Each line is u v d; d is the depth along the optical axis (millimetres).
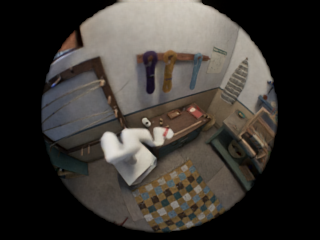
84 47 327
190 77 965
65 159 709
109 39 378
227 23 513
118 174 1174
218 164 1271
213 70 1057
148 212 766
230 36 684
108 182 1047
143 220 661
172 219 676
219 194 871
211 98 1710
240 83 1025
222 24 524
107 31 333
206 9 370
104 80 527
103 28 306
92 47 356
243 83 975
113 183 1050
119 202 837
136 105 892
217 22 499
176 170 1263
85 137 815
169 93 999
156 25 428
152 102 973
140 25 392
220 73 1204
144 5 284
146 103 940
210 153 1450
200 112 1231
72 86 435
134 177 702
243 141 796
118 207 770
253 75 788
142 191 1009
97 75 475
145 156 868
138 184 1091
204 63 892
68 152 754
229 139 1435
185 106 1356
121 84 652
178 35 541
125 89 703
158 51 591
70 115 555
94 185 950
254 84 825
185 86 1041
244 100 1087
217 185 997
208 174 1168
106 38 363
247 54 727
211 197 862
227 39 715
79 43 309
